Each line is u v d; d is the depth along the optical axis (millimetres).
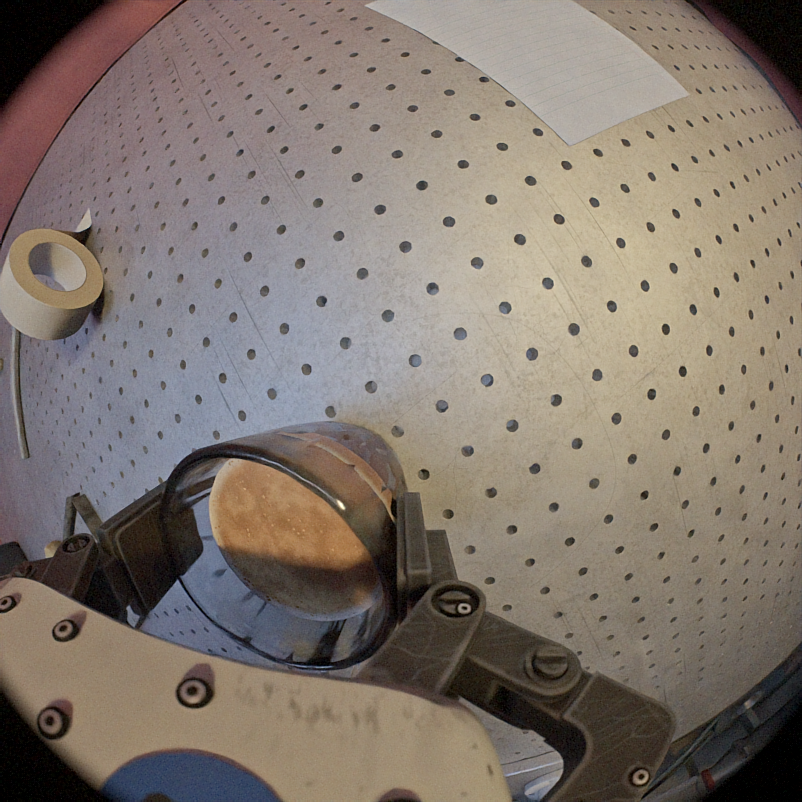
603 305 134
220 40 137
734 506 132
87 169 170
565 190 129
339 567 93
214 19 133
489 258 140
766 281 112
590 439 143
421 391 151
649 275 128
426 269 144
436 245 142
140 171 160
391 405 154
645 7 81
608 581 149
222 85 143
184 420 174
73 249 148
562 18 104
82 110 167
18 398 217
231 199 153
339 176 144
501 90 124
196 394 170
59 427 206
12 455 251
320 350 156
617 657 154
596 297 134
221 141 149
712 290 122
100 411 189
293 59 135
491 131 130
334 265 150
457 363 148
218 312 162
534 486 149
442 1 114
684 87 98
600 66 109
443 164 136
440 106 131
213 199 154
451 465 154
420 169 138
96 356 183
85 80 142
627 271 130
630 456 147
